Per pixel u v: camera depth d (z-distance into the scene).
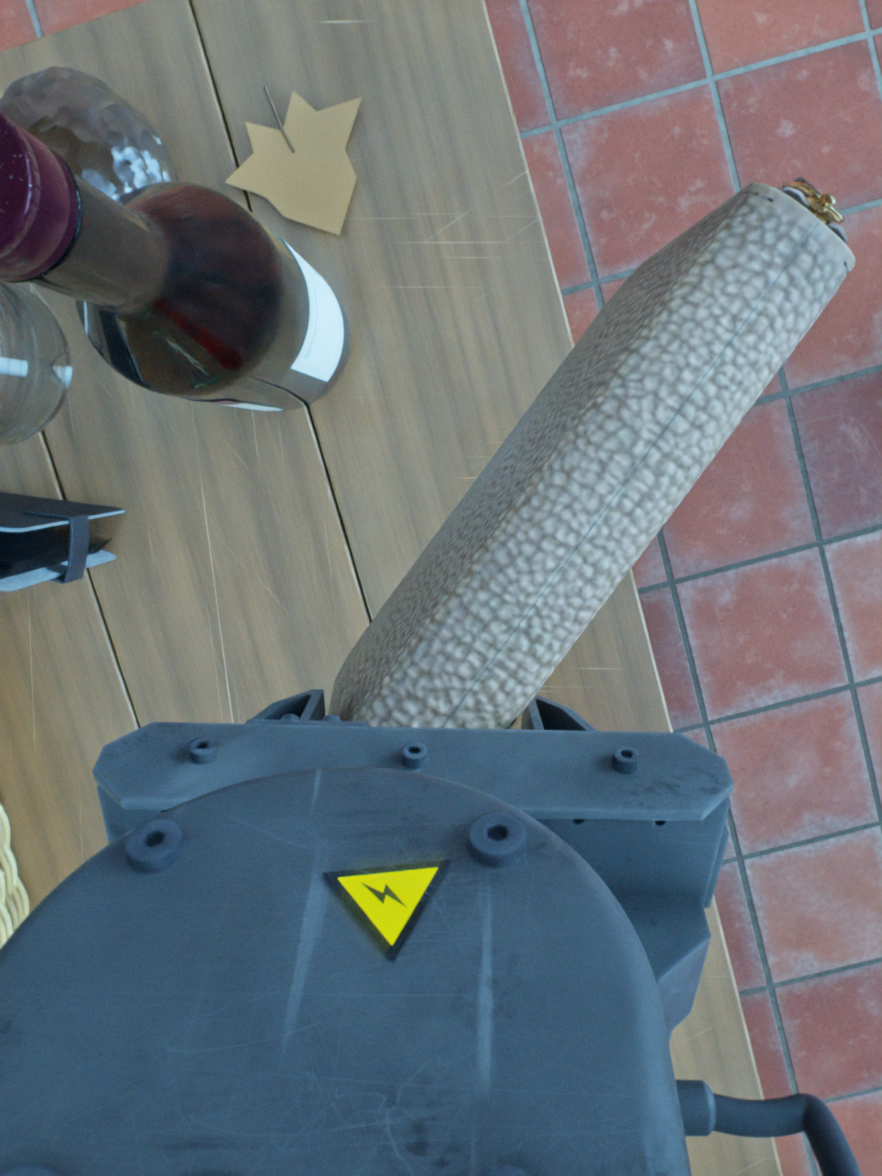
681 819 0.159
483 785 0.162
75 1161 0.068
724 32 1.144
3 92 0.474
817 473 1.217
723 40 1.146
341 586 0.503
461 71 0.463
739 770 1.279
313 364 0.407
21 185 0.187
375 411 0.489
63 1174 0.067
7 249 0.192
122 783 0.161
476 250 0.475
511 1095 0.071
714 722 1.272
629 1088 0.071
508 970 0.080
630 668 0.503
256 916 0.086
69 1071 0.074
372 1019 0.077
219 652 0.512
